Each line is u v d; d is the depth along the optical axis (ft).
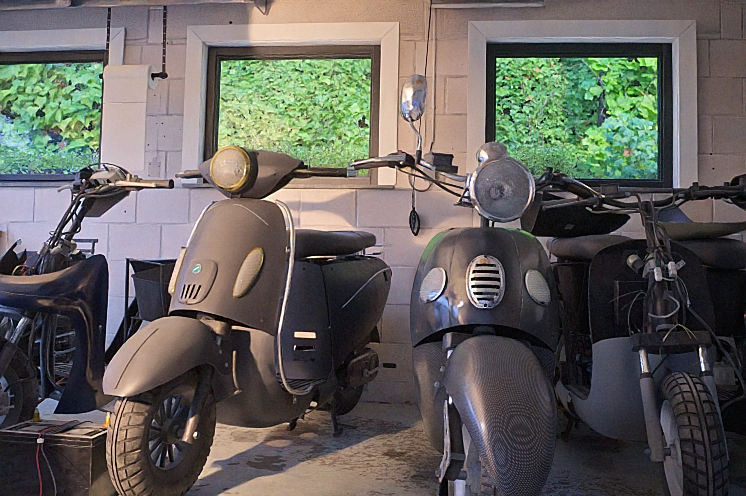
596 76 18.210
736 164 10.964
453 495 5.183
